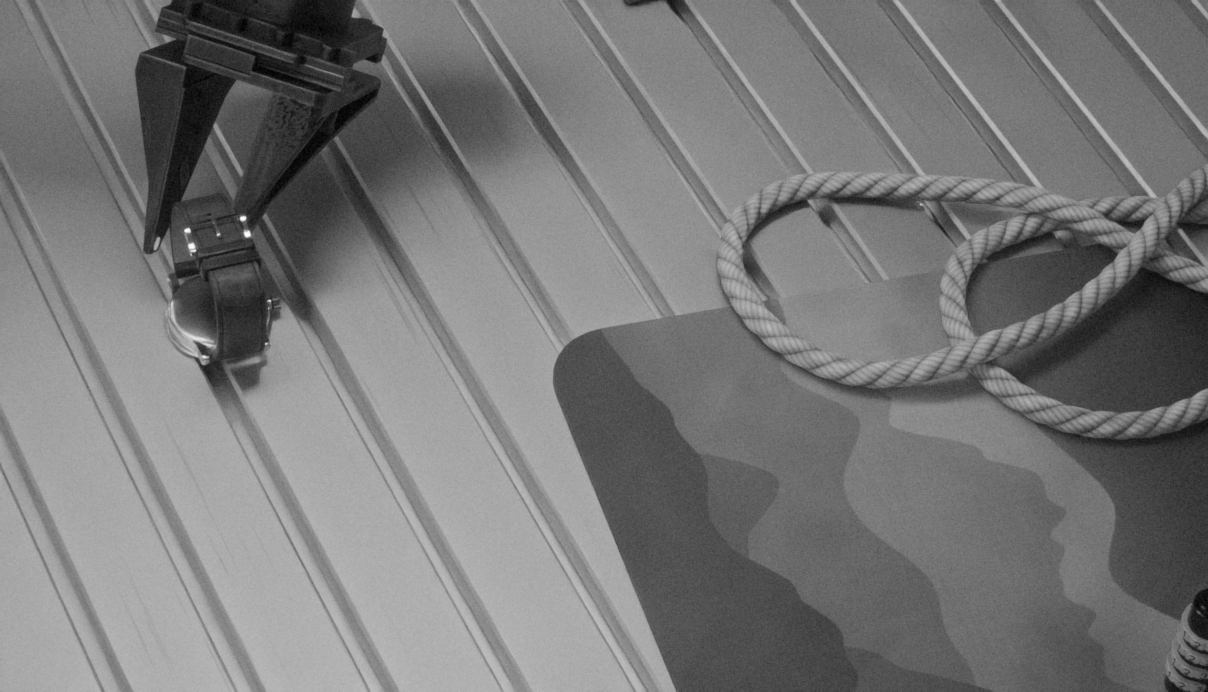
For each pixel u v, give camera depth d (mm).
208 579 1228
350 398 1313
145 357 1301
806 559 1259
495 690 1206
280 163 1285
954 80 1463
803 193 1390
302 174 1380
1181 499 1298
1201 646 1199
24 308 1312
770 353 1331
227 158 1388
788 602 1244
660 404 1306
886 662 1228
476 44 1446
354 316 1327
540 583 1242
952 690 1222
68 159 1373
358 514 1257
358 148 1394
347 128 1402
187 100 1295
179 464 1265
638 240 1372
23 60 1412
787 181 1389
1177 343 1358
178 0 1295
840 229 1398
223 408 1302
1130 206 1401
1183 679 1218
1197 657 1204
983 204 1408
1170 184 1428
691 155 1411
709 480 1282
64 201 1356
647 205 1387
